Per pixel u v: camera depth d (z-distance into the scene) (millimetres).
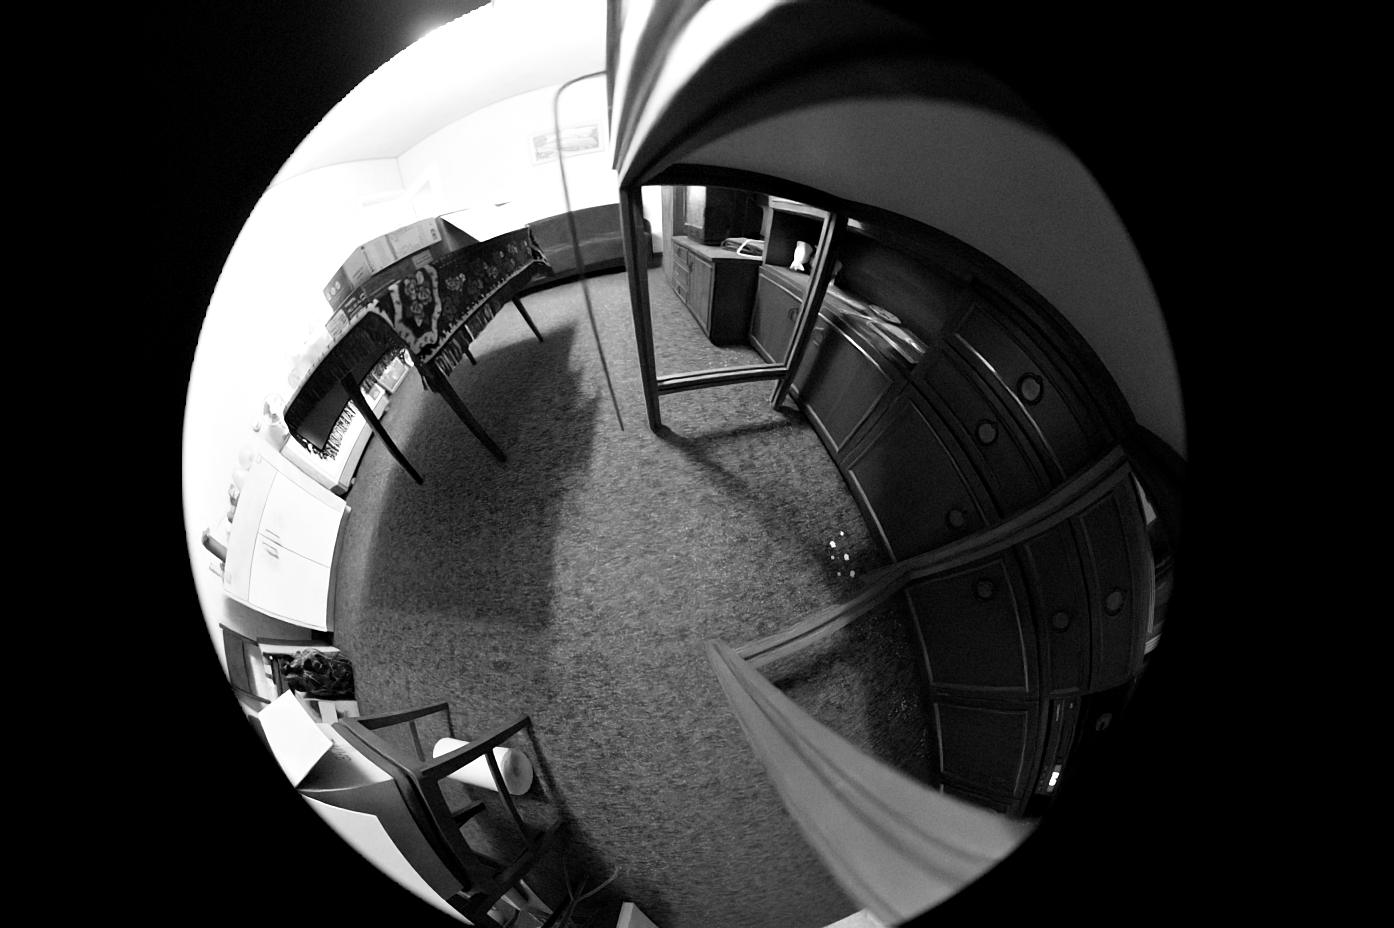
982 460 283
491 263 552
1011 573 198
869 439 625
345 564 479
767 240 770
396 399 1188
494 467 837
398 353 255
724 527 735
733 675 263
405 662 371
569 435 919
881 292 660
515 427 948
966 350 263
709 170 257
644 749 386
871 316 624
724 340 1239
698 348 1242
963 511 335
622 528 729
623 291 1788
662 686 493
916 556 438
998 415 227
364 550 556
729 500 782
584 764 339
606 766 344
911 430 468
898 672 445
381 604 458
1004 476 231
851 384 643
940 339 316
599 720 426
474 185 946
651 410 827
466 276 440
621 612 598
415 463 843
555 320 1526
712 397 1032
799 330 676
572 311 1596
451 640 476
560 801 239
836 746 71
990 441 257
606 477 821
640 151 82
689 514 756
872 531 702
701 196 791
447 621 508
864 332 542
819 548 693
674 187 961
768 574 657
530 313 1675
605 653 534
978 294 185
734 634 570
